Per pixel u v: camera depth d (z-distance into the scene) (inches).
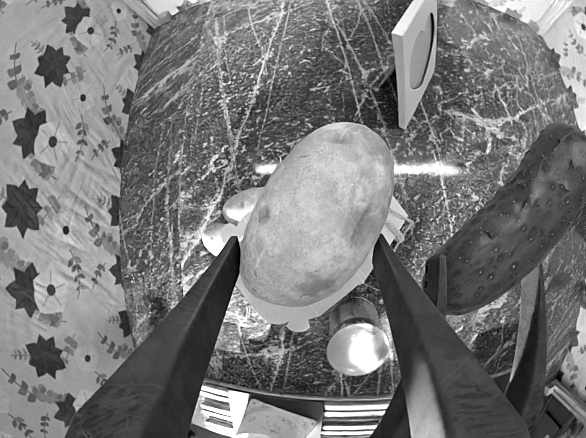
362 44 14.26
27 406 4.63
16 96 6.35
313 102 14.95
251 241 3.96
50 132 10.19
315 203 3.54
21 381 5.29
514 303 11.79
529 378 2.46
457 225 13.08
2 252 6.69
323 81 14.82
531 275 3.46
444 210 13.28
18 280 7.75
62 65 9.44
